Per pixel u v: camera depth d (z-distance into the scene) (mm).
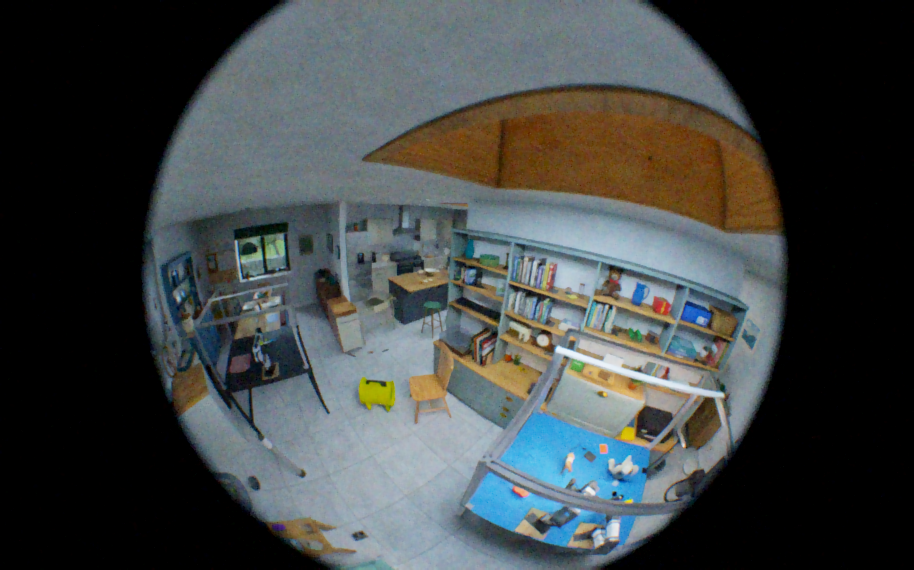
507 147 1089
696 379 779
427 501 988
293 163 511
